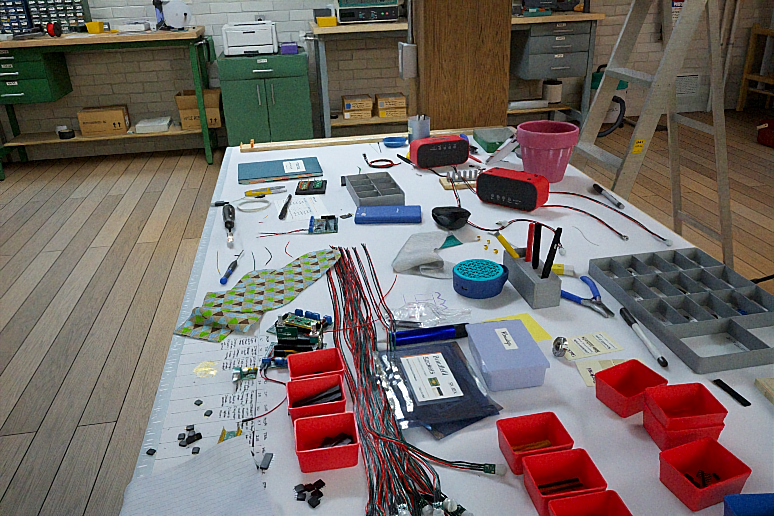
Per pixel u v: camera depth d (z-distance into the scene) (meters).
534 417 0.677
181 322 0.948
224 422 0.733
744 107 5.522
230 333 0.915
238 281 1.065
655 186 3.697
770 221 3.152
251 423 0.730
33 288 2.751
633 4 2.234
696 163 4.081
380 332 0.903
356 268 1.099
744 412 0.717
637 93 5.305
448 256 1.131
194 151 4.807
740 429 0.692
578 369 0.803
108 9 4.405
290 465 0.665
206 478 0.649
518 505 0.606
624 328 0.890
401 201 1.364
